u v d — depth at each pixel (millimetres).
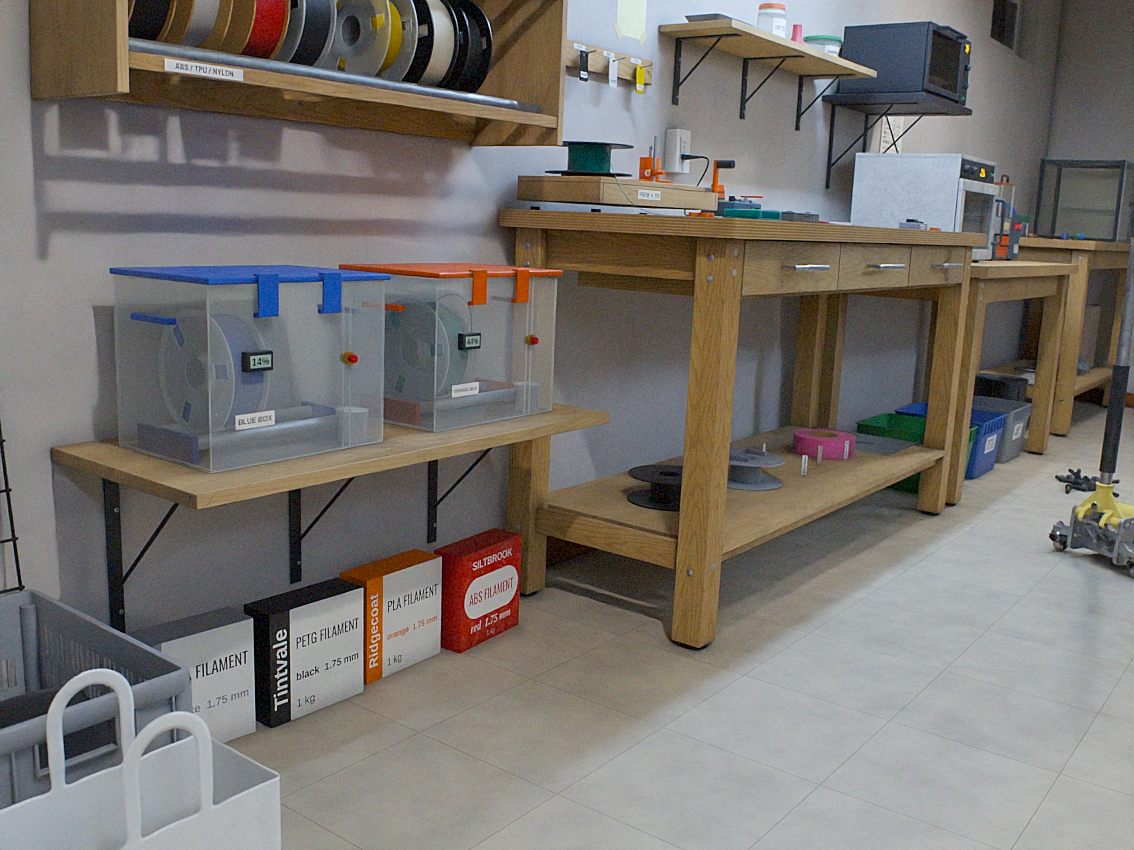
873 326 4308
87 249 1674
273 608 1837
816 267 2329
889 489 3772
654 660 2212
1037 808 1685
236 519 1982
